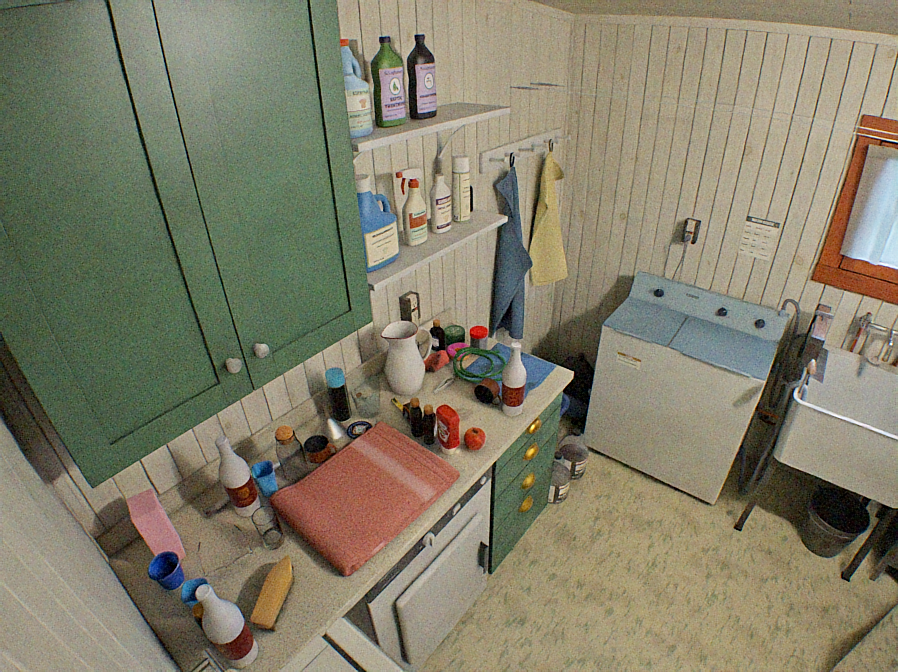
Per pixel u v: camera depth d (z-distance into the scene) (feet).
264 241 3.550
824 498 7.314
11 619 0.699
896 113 5.456
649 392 7.799
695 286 8.003
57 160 2.362
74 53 2.247
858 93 5.644
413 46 5.239
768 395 8.228
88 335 2.776
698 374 7.109
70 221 2.511
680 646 6.154
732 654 5.987
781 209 6.894
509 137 7.249
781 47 5.983
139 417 3.194
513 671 6.036
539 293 9.751
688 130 7.259
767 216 7.070
